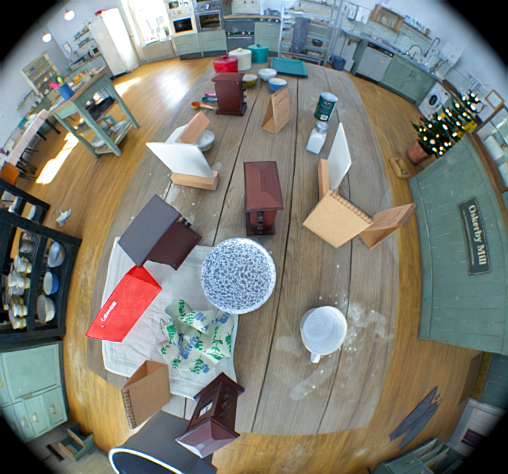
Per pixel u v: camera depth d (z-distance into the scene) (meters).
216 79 0.387
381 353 0.304
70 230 1.245
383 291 0.350
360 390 0.277
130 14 1.143
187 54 2.257
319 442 0.727
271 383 0.296
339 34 1.650
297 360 0.311
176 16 1.323
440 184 0.958
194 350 0.310
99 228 1.246
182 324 0.329
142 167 0.457
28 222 0.605
